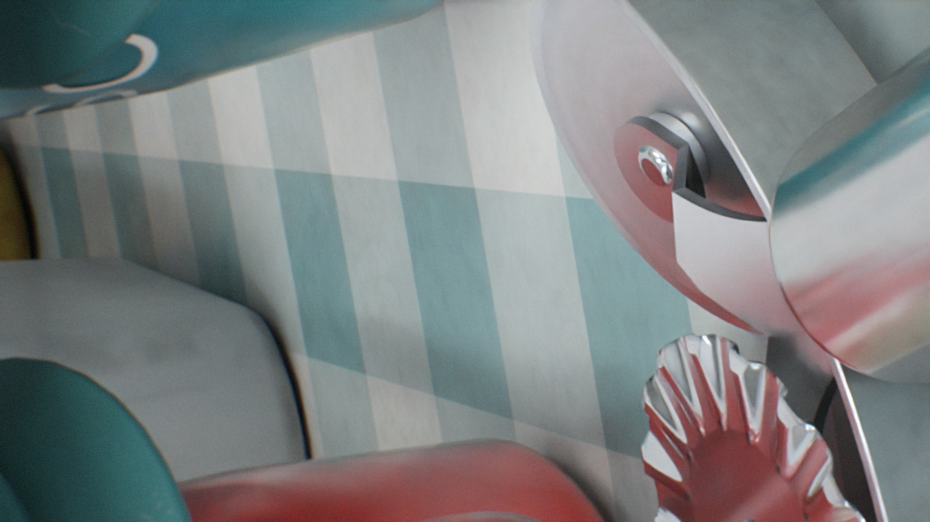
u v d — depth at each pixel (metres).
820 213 0.218
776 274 0.227
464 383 0.382
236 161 0.471
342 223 0.421
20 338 0.440
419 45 0.372
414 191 0.386
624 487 0.334
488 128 0.354
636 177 0.276
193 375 0.449
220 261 0.494
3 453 0.145
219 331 0.457
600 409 0.337
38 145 0.627
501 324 0.364
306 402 0.460
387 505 0.328
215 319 0.459
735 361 0.256
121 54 0.316
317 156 0.426
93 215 0.587
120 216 0.563
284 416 0.457
